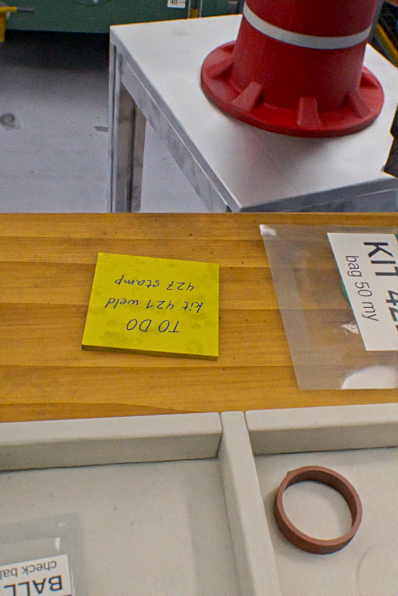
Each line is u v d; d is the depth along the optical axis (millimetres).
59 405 370
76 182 1956
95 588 301
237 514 309
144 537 319
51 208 1867
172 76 802
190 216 491
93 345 396
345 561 321
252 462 325
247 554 294
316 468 343
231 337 417
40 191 1912
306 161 712
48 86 2292
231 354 408
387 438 360
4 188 1904
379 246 468
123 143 953
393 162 623
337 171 705
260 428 339
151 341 402
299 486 346
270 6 699
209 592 305
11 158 2000
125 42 846
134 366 394
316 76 731
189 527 324
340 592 311
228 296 440
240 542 304
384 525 336
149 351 398
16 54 2413
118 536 318
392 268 454
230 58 789
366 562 322
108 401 375
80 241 461
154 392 383
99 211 1880
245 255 469
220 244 474
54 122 2151
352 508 337
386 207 743
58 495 328
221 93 768
